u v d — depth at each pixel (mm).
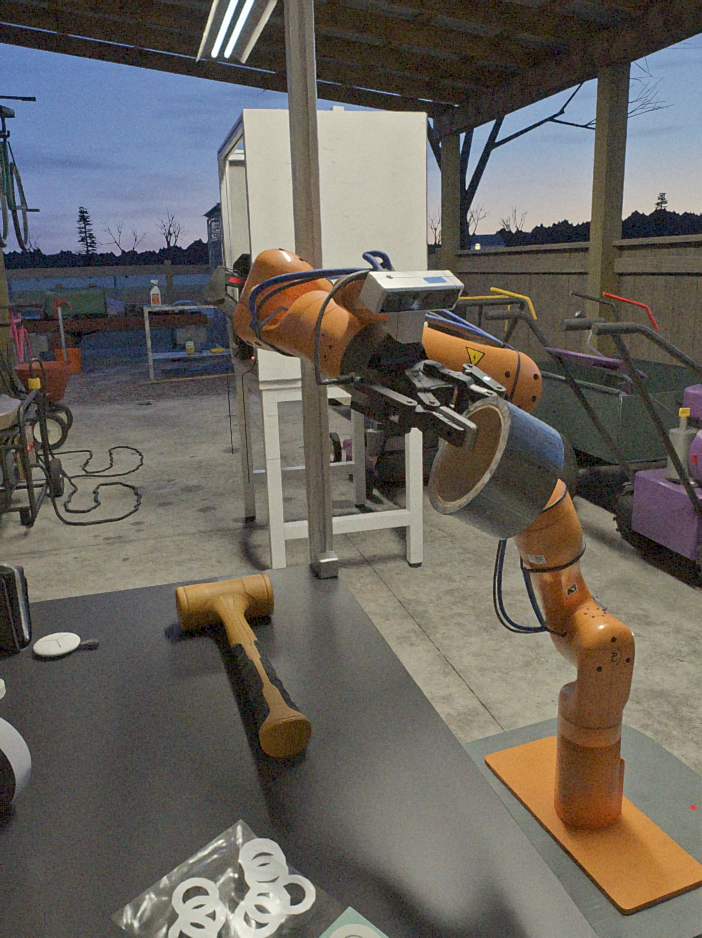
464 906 504
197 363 9448
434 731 693
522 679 2112
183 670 813
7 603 839
